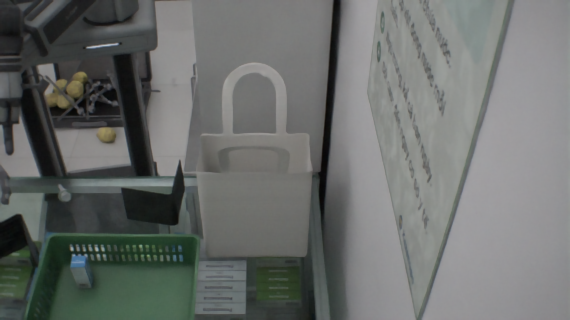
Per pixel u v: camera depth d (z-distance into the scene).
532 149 0.354
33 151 2.102
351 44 1.109
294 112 1.408
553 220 0.325
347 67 1.168
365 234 0.974
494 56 0.405
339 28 1.280
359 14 1.009
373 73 0.874
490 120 0.424
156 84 3.294
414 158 0.639
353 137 1.101
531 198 0.355
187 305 1.134
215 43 1.277
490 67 0.413
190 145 1.607
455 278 0.505
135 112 2.087
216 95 1.369
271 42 1.279
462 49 0.474
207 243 1.191
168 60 3.475
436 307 0.562
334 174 1.404
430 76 0.571
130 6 1.584
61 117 2.963
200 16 1.232
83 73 3.136
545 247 0.335
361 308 1.010
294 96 1.377
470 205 0.469
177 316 1.114
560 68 0.314
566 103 0.309
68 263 1.194
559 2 0.311
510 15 0.379
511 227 0.386
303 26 1.255
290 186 1.093
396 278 0.740
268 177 1.075
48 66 3.432
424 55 0.591
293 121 1.426
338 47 1.303
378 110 0.841
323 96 1.379
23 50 1.360
